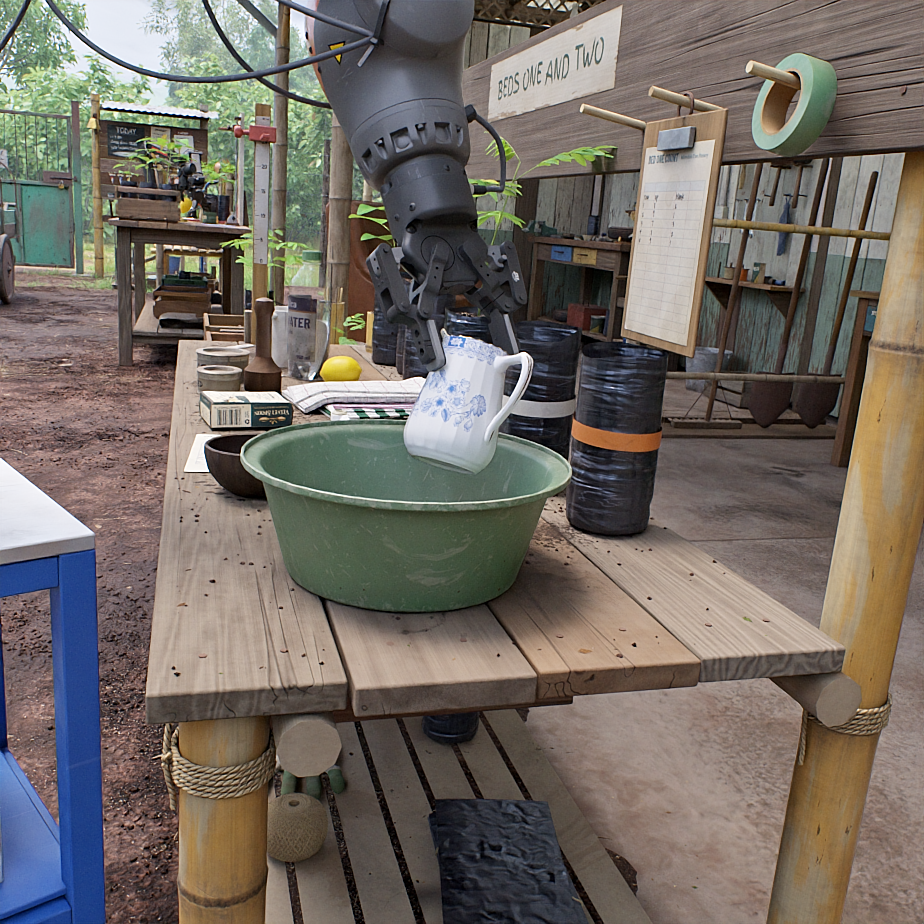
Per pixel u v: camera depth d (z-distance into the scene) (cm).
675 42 94.7
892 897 134.9
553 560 83.4
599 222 782.5
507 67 144.9
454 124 76.0
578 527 92.4
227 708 57.2
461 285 77.0
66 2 2434.5
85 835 92.9
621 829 145.7
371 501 63.2
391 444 87.5
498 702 61.3
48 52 2284.3
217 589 71.6
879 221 465.7
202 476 101.2
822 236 507.7
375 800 115.8
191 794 60.3
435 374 74.7
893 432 69.1
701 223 82.1
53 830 105.2
